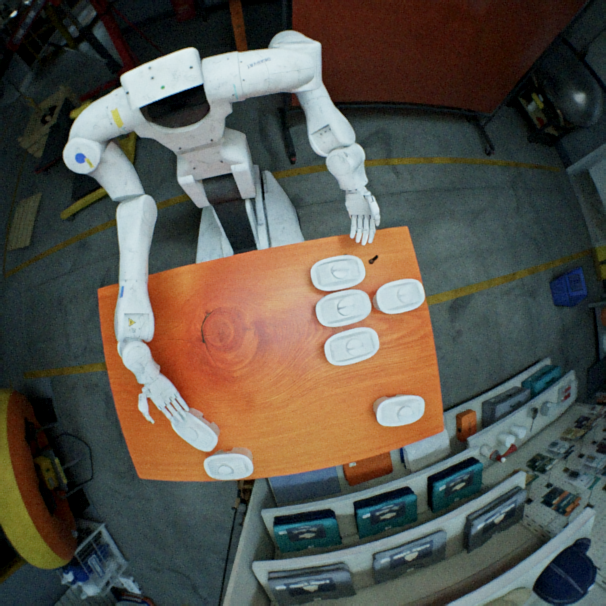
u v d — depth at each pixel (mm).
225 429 829
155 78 267
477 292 1673
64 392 1473
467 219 1746
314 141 627
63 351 1519
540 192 1842
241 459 729
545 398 1175
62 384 1481
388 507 900
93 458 1411
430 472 1014
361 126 1821
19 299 1548
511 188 1818
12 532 402
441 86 1291
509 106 1993
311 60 358
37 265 1598
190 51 254
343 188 690
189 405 835
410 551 591
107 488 1377
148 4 1749
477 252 1714
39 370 1479
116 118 333
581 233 1820
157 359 852
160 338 863
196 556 1323
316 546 881
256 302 890
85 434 1437
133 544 1293
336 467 1365
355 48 1005
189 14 2011
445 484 912
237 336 873
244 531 740
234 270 902
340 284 814
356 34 904
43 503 647
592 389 1554
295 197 1717
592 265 1776
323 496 1334
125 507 1361
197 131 456
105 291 876
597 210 1720
